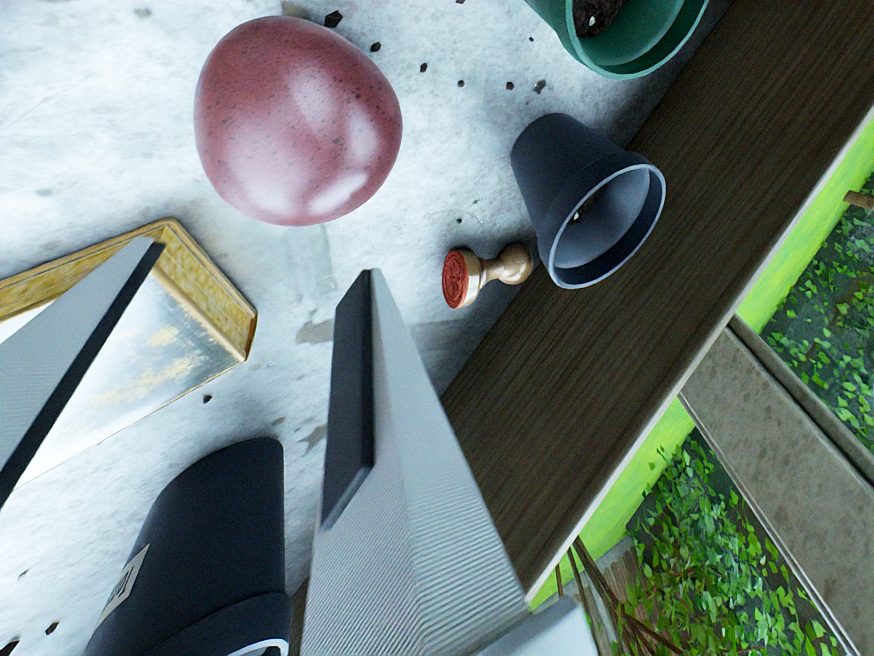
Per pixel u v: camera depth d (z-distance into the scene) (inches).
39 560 5.99
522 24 7.23
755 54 9.52
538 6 5.54
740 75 9.48
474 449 8.83
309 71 3.85
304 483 8.65
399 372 2.18
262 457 7.21
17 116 4.08
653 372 7.32
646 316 7.93
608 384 7.72
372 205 6.90
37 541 5.87
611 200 8.19
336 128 3.89
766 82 8.94
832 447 7.38
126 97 4.51
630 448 6.97
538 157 7.24
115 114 4.51
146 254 2.00
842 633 6.45
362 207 6.81
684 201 8.71
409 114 6.63
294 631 9.36
